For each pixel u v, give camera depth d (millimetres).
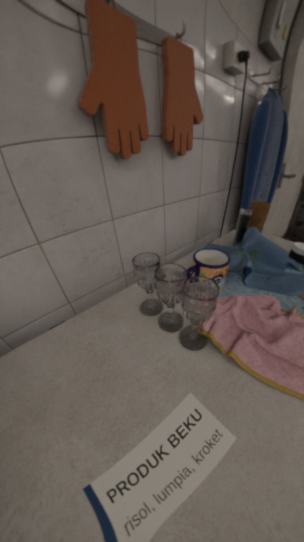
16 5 174
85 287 497
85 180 369
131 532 123
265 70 566
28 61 202
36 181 308
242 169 779
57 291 443
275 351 278
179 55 313
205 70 412
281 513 125
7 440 193
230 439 197
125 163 411
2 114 220
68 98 271
